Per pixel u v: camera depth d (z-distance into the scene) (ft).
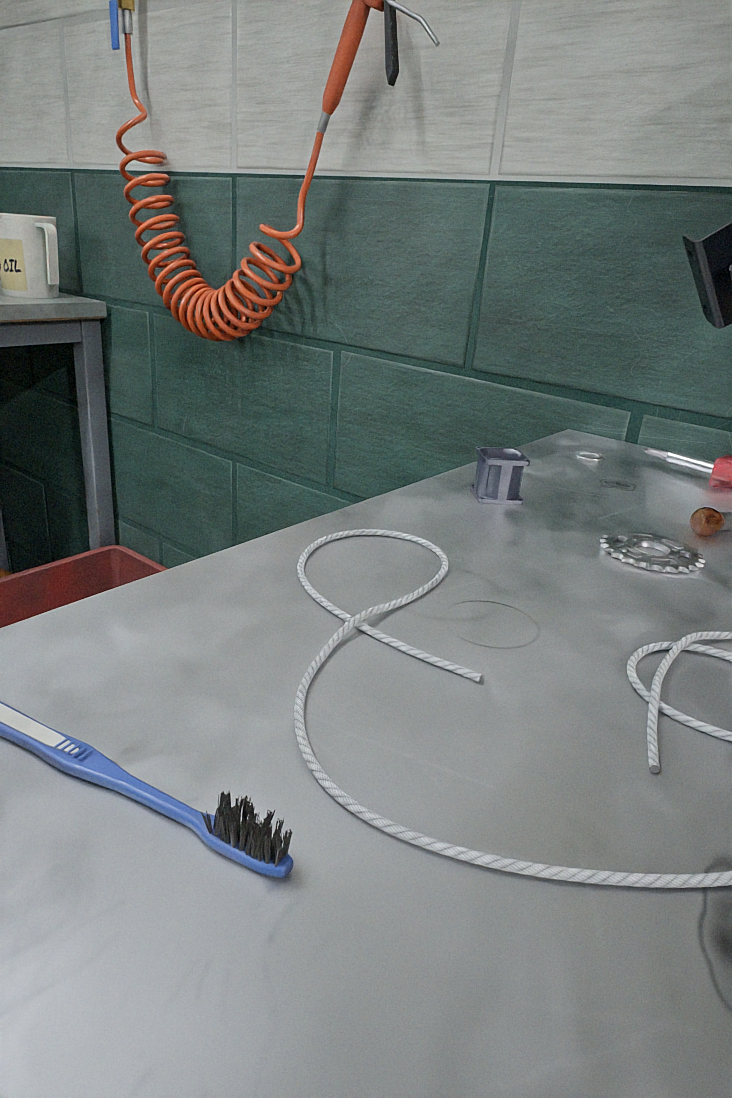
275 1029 0.649
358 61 3.040
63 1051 0.619
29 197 4.815
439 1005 0.680
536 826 0.898
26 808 0.864
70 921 0.732
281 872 0.789
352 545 1.655
